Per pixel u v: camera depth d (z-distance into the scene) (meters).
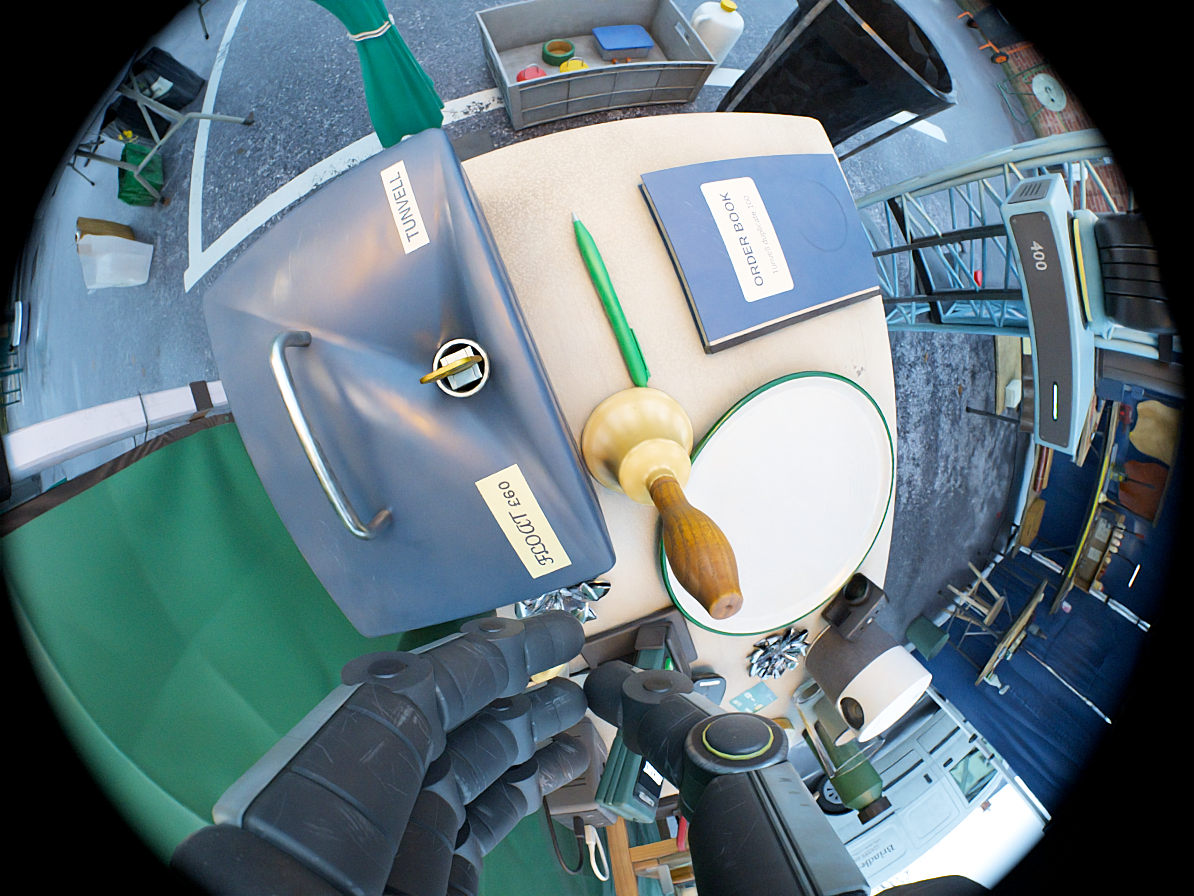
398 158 0.112
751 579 0.291
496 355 0.143
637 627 0.288
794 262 0.216
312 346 0.131
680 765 0.068
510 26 0.528
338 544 0.158
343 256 0.122
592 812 0.217
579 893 0.338
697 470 0.255
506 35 0.564
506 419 0.150
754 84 0.411
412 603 0.171
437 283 0.132
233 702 0.141
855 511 0.287
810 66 0.294
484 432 0.151
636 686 0.104
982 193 0.218
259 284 0.117
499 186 0.197
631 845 0.734
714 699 0.305
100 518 0.081
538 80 0.545
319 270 0.122
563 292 0.222
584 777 0.252
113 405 0.107
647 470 0.191
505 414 0.150
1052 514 1.185
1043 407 0.202
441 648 0.078
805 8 0.183
